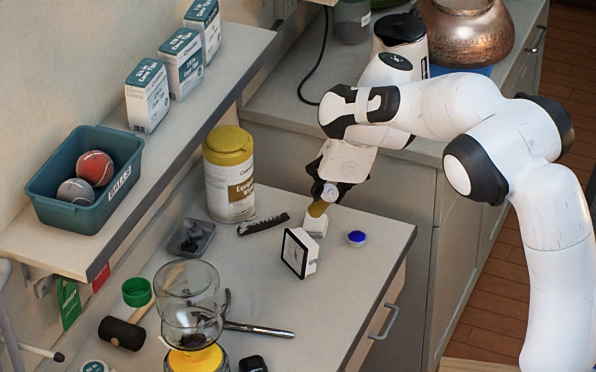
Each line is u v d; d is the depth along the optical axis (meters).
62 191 2.084
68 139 2.170
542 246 1.873
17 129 2.067
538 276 1.911
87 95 2.262
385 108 2.072
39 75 2.089
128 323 2.449
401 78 2.270
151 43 2.450
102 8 2.232
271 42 2.513
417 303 3.111
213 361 2.268
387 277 2.609
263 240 2.702
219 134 2.661
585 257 1.882
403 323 3.175
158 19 2.451
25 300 2.234
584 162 4.205
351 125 2.191
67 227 2.087
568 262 1.875
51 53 2.107
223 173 2.650
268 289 2.586
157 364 2.428
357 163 2.434
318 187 2.490
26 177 2.133
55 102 2.162
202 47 2.435
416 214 2.933
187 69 2.357
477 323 3.635
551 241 1.862
